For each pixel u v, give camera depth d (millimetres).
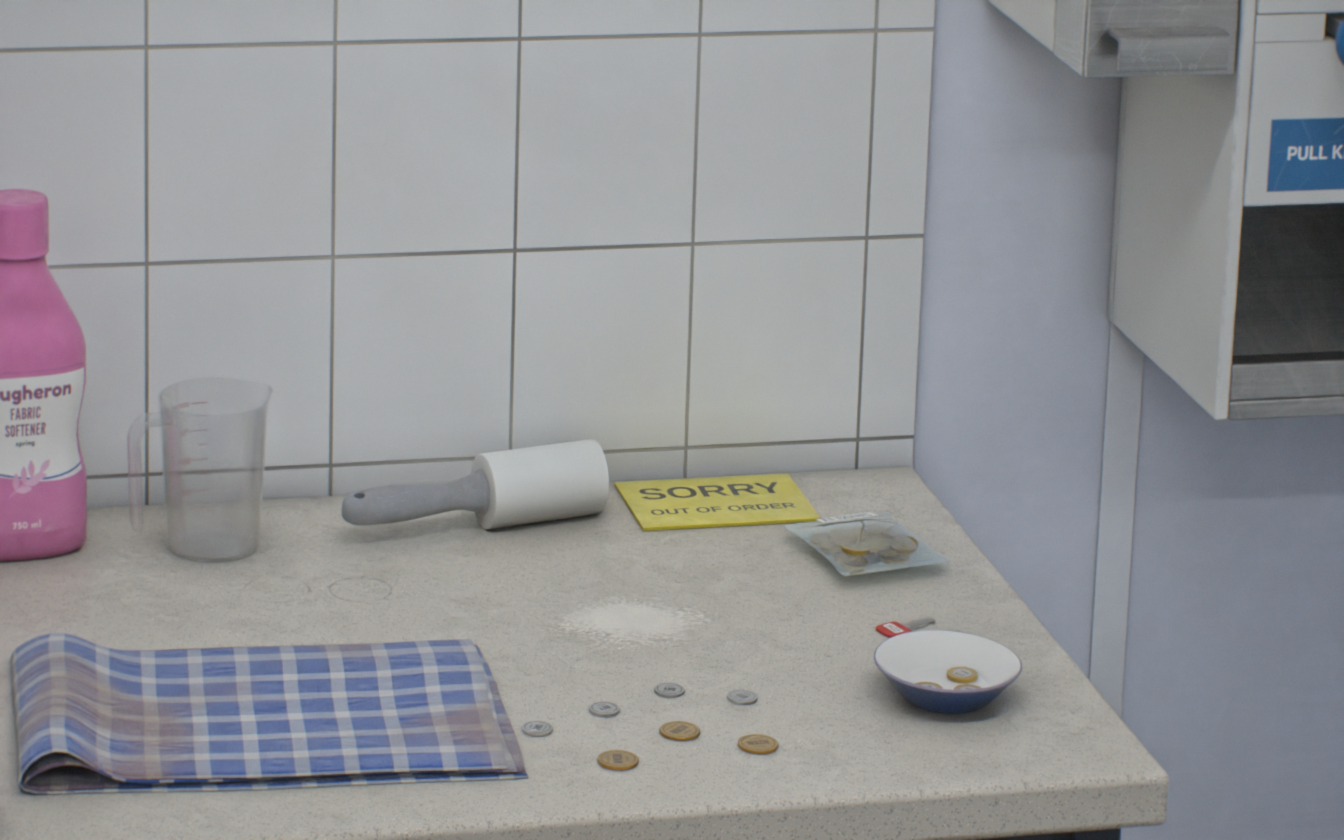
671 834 2759
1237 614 3534
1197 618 3525
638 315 3314
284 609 3054
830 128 3315
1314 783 3597
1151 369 3453
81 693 2835
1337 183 3172
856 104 3315
